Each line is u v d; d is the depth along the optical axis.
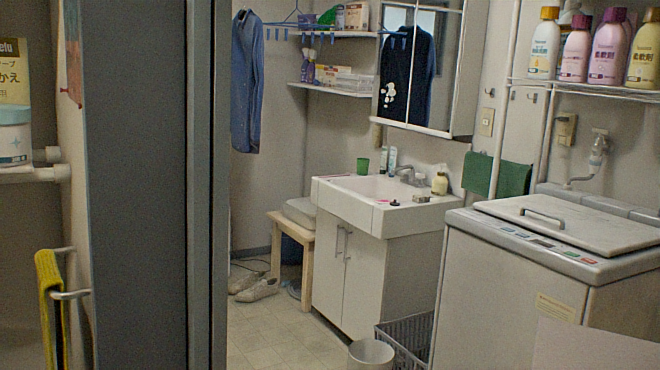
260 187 3.638
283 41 3.472
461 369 1.727
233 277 3.365
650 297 1.478
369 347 2.243
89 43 0.596
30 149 0.842
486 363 1.632
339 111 3.340
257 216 3.679
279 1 3.392
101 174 0.636
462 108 2.332
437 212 2.396
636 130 1.784
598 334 1.020
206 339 0.739
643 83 1.543
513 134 2.221
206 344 0.741
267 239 3.766
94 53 0.601
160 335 0.727
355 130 3.206
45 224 1.078
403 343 2.491
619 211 1.694
